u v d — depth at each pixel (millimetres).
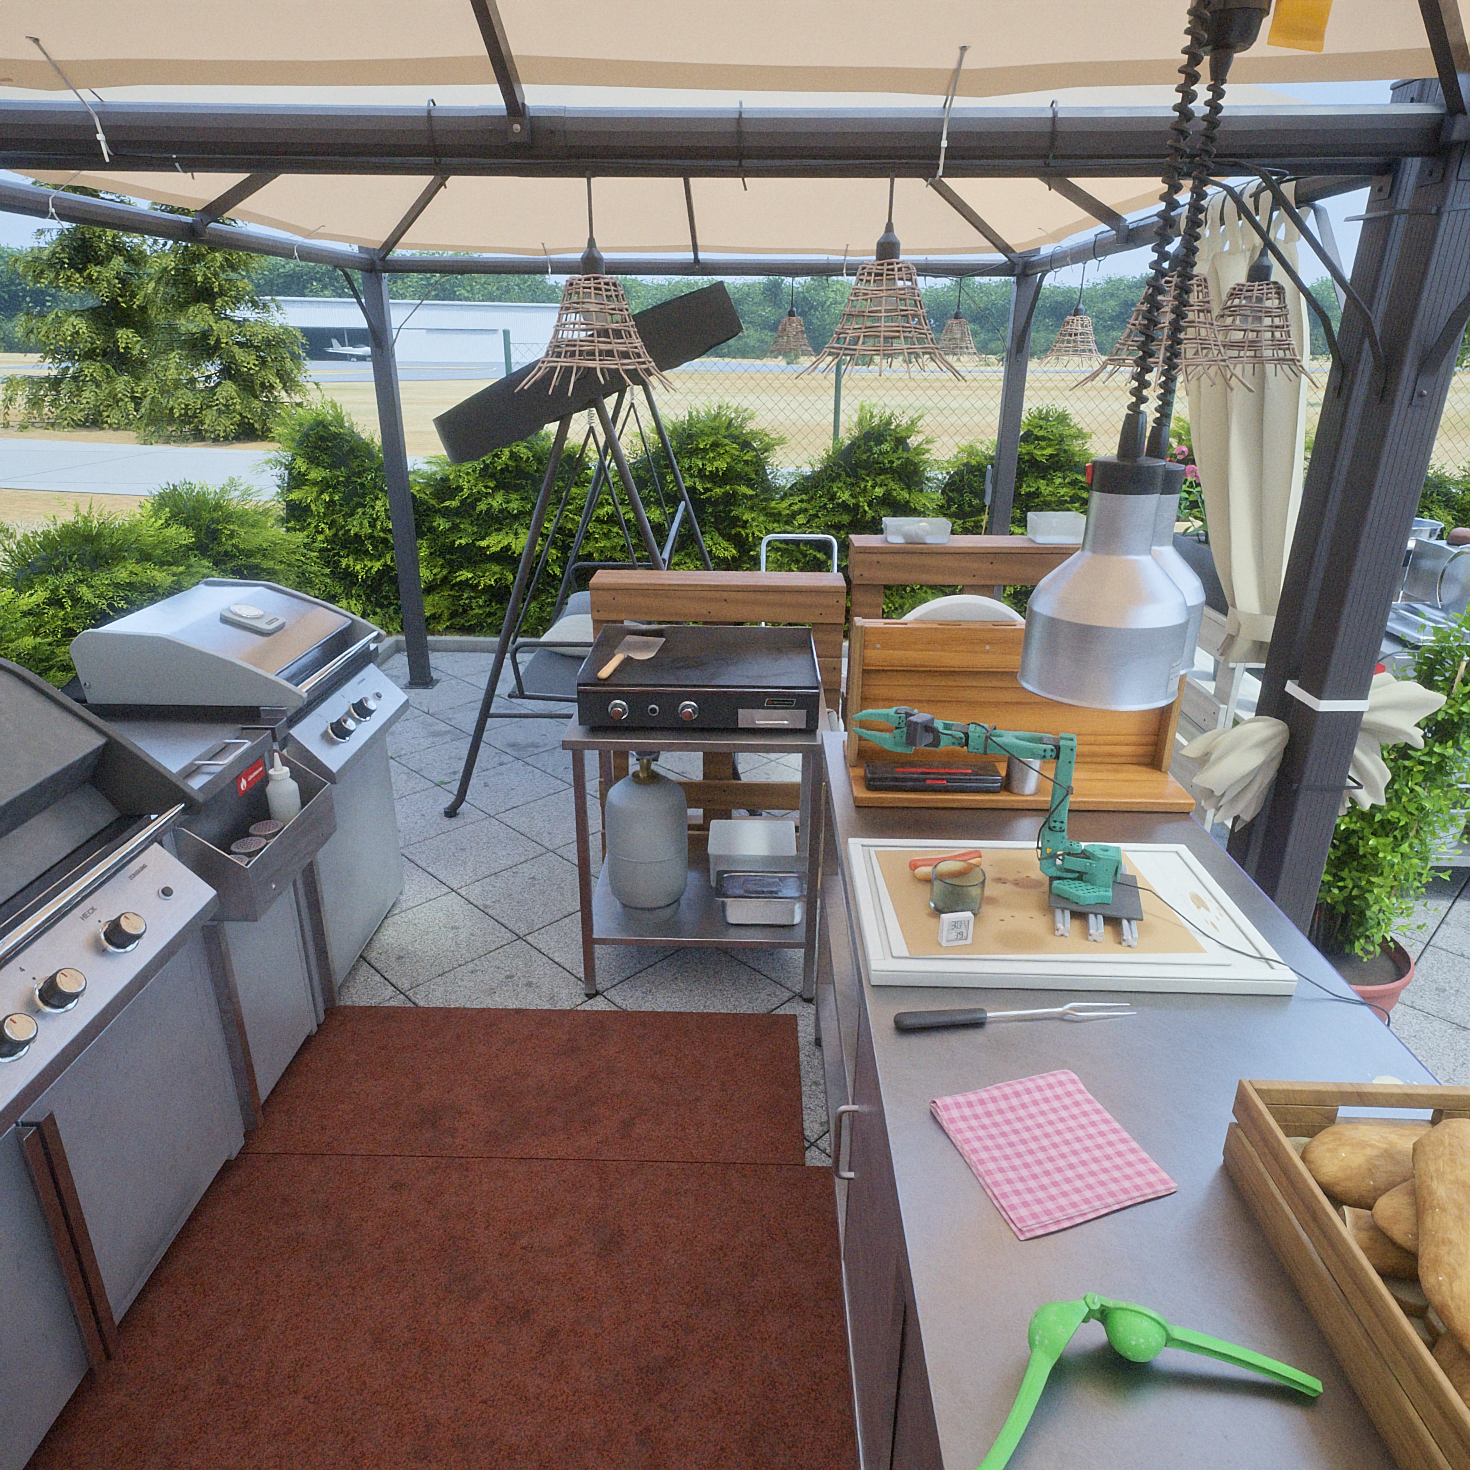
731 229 4355
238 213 3382
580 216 4257
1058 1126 1171
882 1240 1301
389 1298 1939
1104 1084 1246
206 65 1526
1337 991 1430
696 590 3092
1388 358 1718
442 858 3576
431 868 3508
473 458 3348
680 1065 2557
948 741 1530
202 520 4849
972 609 2034
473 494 6010
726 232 4378
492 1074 2522
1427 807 2290
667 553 3783
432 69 1536
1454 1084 2530
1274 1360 892
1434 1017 2779
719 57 1490
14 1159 1558
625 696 2535
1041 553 3059
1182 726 3342
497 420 3308
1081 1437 848
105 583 3876
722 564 6142
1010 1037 1328
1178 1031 1343
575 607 4742
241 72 1540
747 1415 1733
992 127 1591
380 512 5993
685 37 1457
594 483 5103
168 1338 1864
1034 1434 850
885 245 1655
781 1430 1711
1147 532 1137
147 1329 1881
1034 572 3080
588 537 6108
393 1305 1925
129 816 1844
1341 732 1923
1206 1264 1007
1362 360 1858
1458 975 2964
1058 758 1504
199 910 1861
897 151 1611
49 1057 1477
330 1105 2420
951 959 1452
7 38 1481
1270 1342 930
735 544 6098
